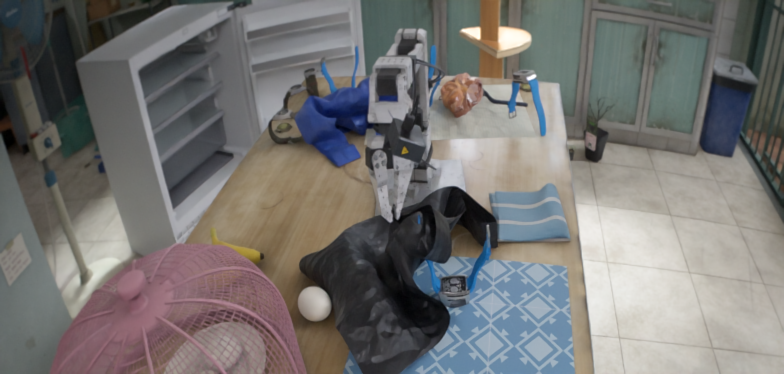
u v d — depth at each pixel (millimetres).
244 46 2051
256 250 891
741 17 2792
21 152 3379
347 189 1012
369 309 702
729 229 2377
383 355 688
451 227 799
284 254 880
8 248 1289
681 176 2687
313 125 1093
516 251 879
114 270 2128
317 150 1127
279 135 1190
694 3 2336
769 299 2051
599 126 2828
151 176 1866
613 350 1849
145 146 1780
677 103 2677
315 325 767
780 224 2442
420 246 720
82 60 1700
